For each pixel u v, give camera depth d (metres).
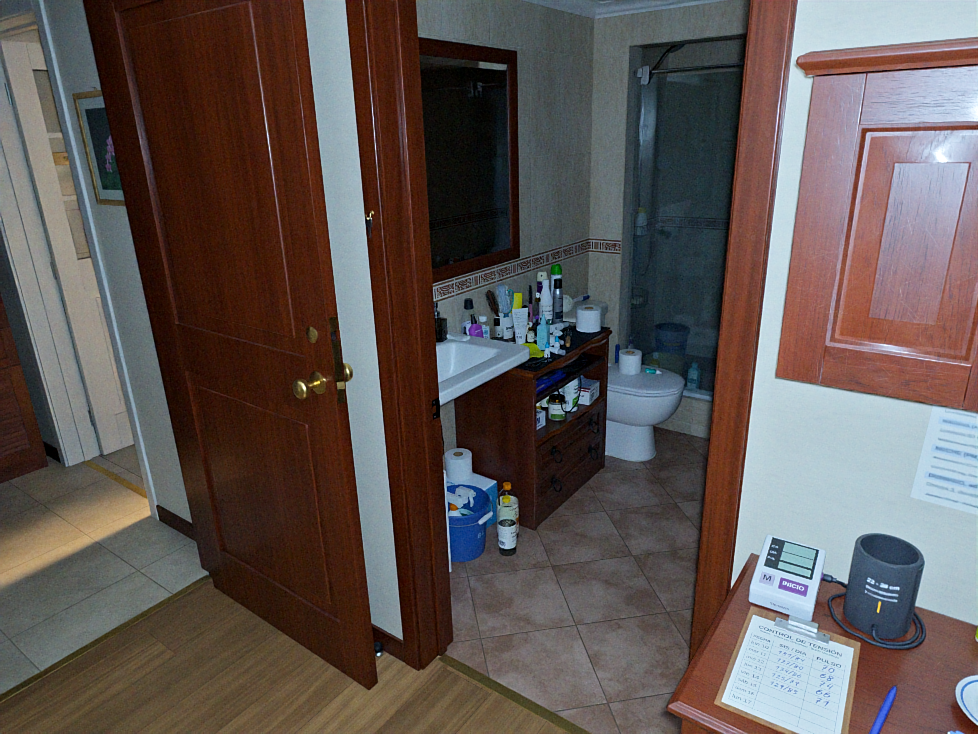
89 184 2.434
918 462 1.061
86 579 2.547
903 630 1.032
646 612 2.280
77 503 3.092
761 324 1.144
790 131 1.032
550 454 2.773
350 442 1.735
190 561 2.637
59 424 3.378
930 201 0.798
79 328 3.335
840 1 0.947
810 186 0.868
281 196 1.581
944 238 0.800
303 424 1.799
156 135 1.827
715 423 1.233
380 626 2.135
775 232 1.088
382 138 1.538
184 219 1.863
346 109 1.572
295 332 1.705
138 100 1.842
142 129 1.873
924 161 0.791
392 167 1.581
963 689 0.920
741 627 1.067
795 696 0.930
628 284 3.674
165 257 1.998
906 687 0.945
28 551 2.736
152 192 1.933
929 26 0.897
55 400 3.342
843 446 1.122
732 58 3.925
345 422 1.707
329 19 1.522
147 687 2.031
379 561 2.033
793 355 0.943
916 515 1.085
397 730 1.857
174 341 2.099
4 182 3.008
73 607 2.395
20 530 2.888
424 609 2.012
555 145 3.159
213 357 1.977
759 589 1.104
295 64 1.407
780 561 1.142
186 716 1.924
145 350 2.554
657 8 3.056
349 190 1.644
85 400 3.467
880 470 1.098
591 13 3.190
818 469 1.158
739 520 1.276
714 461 1.256
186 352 2.071
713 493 1.277
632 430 3.295
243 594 2.328
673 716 1.874
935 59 0.748
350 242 1.697
